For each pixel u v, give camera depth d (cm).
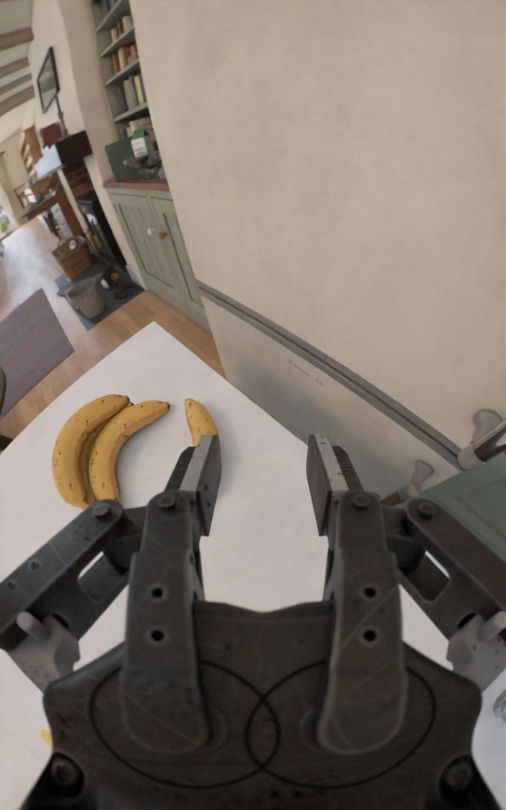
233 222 32.1
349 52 7.0
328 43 6.8
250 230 31.2
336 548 5.7
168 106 21.1
